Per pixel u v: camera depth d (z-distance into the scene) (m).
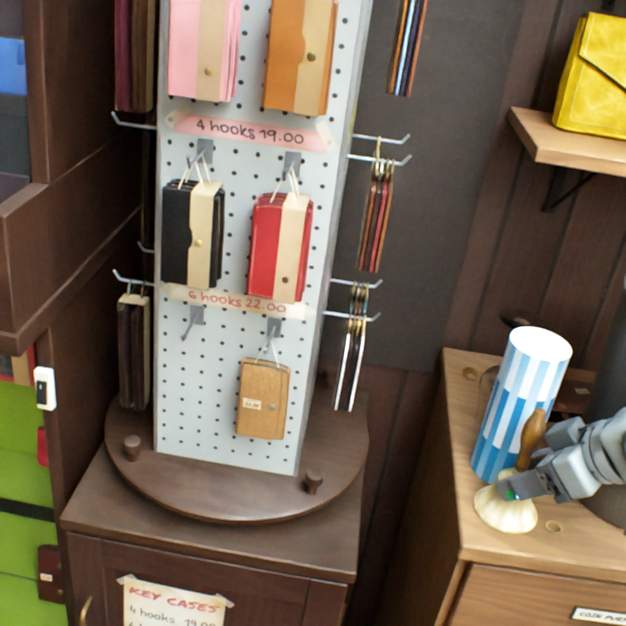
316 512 0.979
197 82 0.658
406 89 0.713
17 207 0.705
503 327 1.164
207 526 0.931
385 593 1.457
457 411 1.029
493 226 1.080
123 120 0.972
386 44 0.963
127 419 1.030
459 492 0.875
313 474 0.923
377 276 1.142
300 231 0.722
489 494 0.842
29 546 1.170
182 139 0.749
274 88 0.655
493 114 0.992
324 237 0.785
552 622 0.863
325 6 0.611
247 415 0.864
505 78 0.965
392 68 0.704
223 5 0.621
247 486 0.938
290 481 0.957
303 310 0.834
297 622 0.963
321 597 0.922
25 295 0.756
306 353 0.864
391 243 1.110
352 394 0.909
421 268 1.125
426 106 0.998
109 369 1.096
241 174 0.760
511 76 0.967
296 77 0.646
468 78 0.972
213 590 0.950
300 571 0.900
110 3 0.847
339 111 0.714
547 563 0.795
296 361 0.872
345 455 1.019
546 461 0.736
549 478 0.743
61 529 1.017
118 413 1.039
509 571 0.826
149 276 1.194
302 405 0.905
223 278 0.827
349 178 1.066
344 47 0.682
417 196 1.067
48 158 0.756
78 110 0.813
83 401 0.998
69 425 0.956
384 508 1.397
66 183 0.816
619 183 1.021
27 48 0.697
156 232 0.806
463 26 0.938
